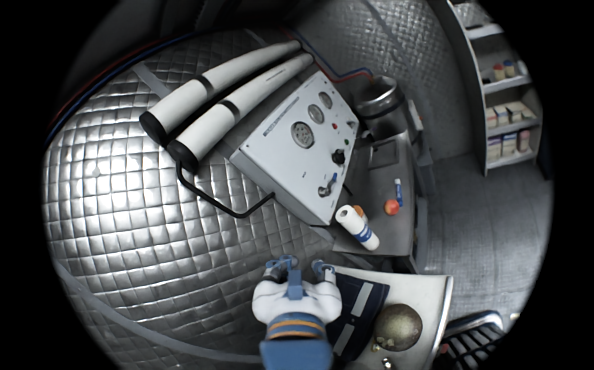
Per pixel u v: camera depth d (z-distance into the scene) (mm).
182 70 389
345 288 458
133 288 220
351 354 279
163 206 332
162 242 312
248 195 508
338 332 356
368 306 364
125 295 196
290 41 658
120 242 231
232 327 365
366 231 516
